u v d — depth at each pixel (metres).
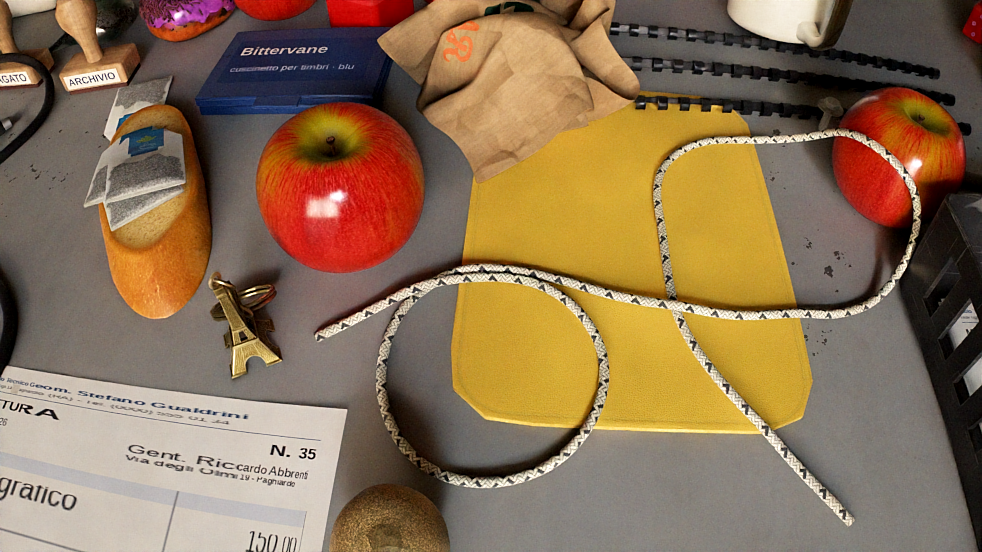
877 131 0.296
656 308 0.298
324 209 0.262
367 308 0.294
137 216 0.303
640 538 0.237
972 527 0.232
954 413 0.253
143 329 0.291
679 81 0.410
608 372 0.273
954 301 0.256
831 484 0.248
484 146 0.351
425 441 0.261
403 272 0.313
